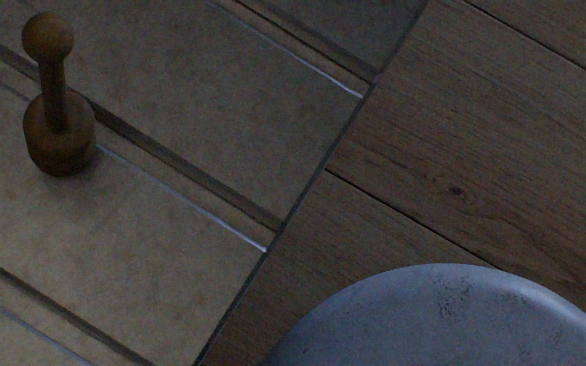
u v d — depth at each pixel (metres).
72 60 0.473
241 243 0.466
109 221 0.463
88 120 0.443
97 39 0.475
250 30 0.481
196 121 0.473
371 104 1.302
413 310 0.879
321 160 0.474
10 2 0.475
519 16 1.334
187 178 0.481
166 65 0.476
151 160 0.481
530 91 1.319
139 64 0.475
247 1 0.490
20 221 0.460
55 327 0.466
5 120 0.466
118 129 0.477
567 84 1.325
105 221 0.463
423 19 1.324
